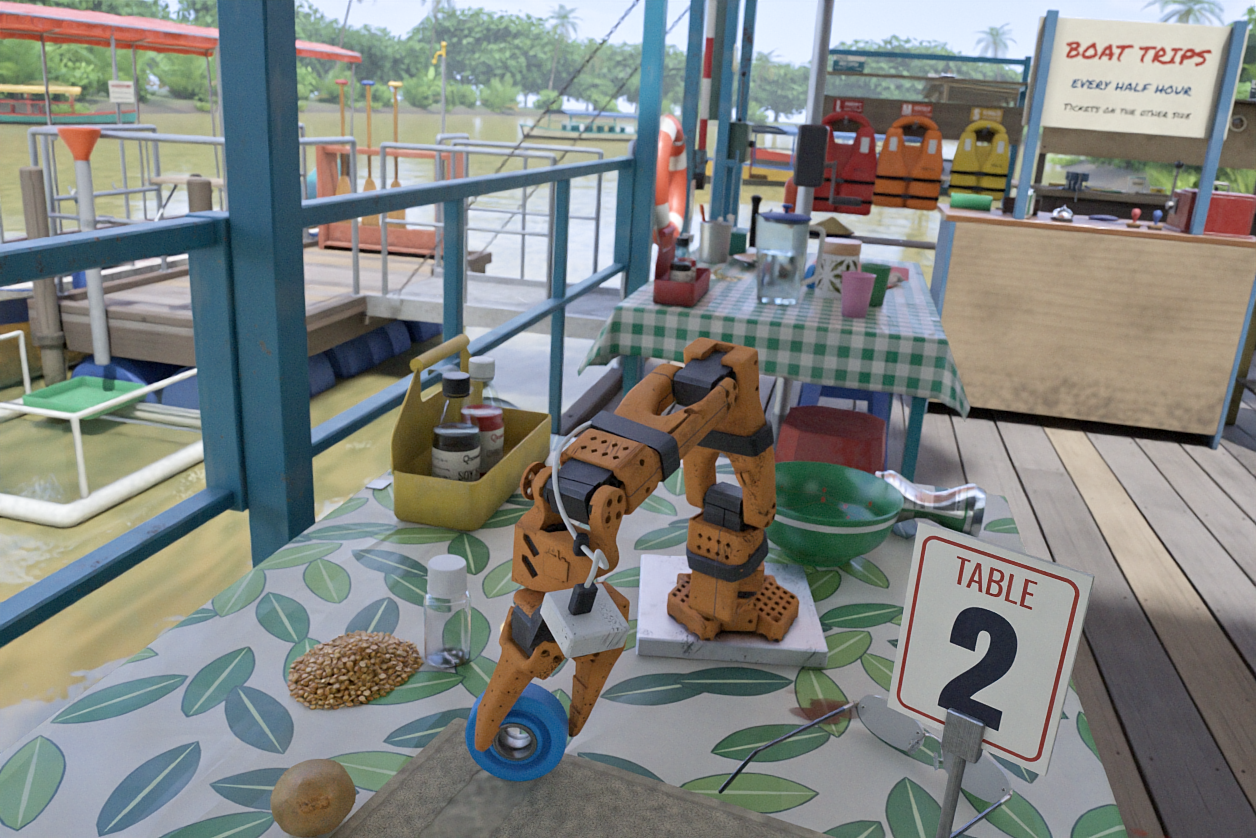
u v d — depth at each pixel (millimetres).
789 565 900
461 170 7114
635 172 3940
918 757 661
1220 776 1821
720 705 709
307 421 1563
